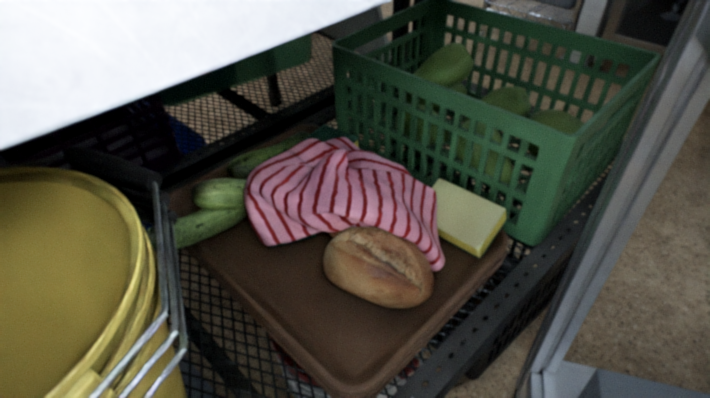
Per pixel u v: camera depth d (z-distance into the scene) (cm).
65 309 44.8
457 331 59.4
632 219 54.8
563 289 67.7
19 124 9.3
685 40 41.6
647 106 48.0
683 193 135.4
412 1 259.8
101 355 26.5
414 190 63.0
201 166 89.3
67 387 23.6
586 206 76.2
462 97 64.7
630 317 105.1
